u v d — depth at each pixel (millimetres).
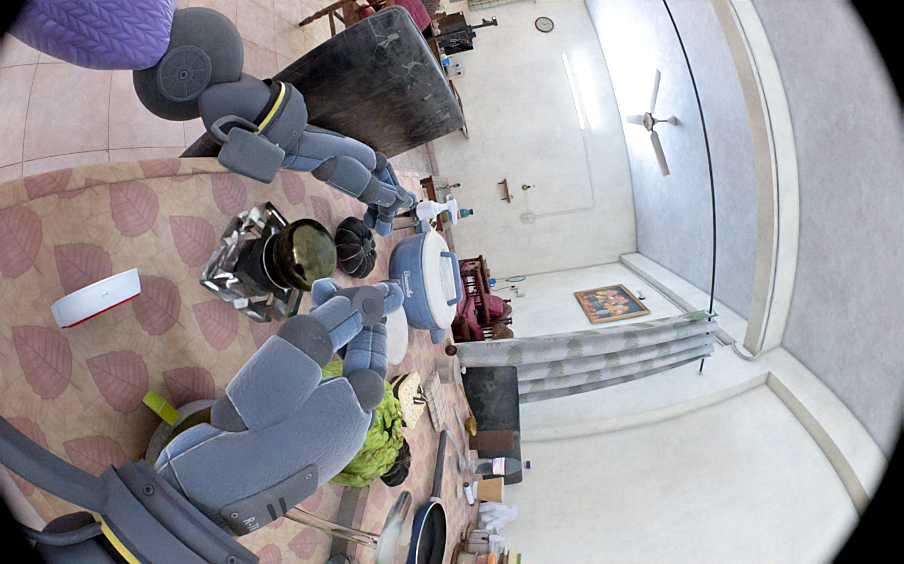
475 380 1388
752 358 1142
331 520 239
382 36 201
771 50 608
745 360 1186
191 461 52
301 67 215
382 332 134
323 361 98
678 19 1374
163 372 130
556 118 3664
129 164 116
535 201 4076
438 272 508
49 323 56
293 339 92
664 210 2860
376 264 476
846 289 464
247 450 64
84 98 298
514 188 4092
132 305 117
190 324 160
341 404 93
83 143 337
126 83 432
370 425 113
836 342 515
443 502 582
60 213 67
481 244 4433
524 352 1507
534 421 1486
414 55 254
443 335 584
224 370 181
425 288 479
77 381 68
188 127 716
